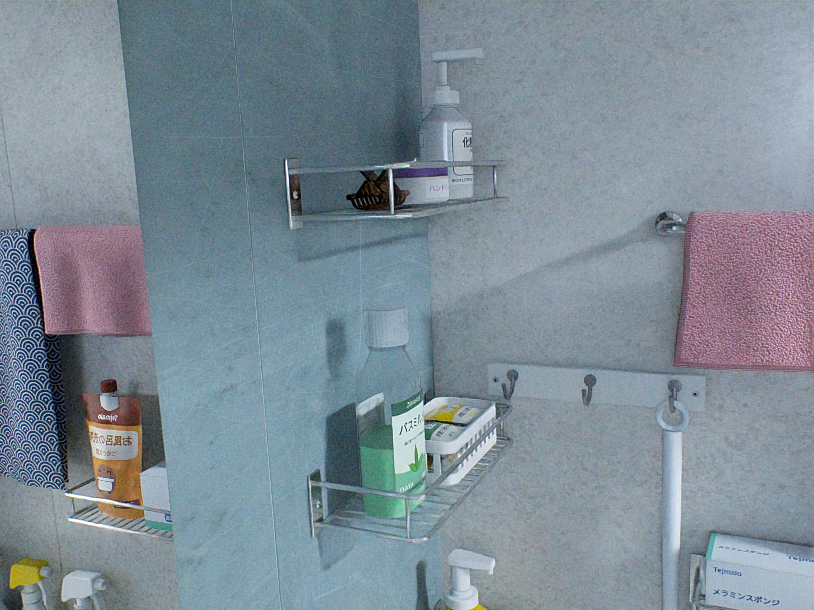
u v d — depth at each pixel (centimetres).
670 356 93.5
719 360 83.3
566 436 100.7
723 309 82.3
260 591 70.5
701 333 83.6
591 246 95.1
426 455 86.5
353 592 87.1
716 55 85.8
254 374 68.8
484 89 97.2
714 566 87.3
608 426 98.1
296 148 73.9
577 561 103.1
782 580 84.2
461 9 96.6
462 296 103.3
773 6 82.7
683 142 88.7
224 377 64.9
